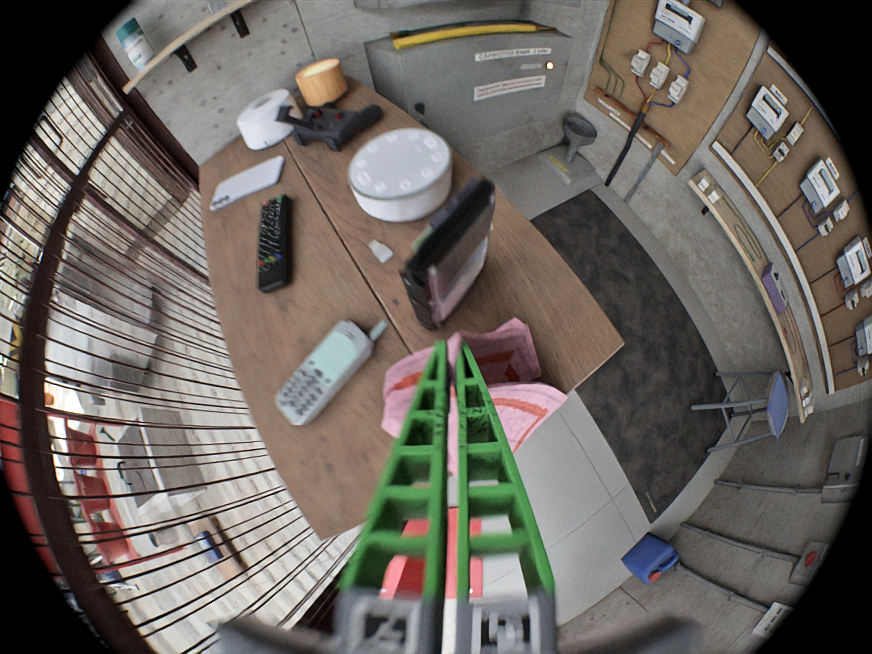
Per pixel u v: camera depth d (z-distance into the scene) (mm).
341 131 389
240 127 391
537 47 502
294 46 383
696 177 650
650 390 1015
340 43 441
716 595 295
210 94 359
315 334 343
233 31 239
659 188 988
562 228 1223
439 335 333
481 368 257
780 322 491
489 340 211
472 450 91
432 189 326
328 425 315
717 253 850
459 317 336
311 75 388
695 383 996
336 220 383
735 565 333
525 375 309
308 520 286
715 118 443
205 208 429
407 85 513
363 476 299
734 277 803
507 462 85
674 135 694
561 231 1219
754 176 432
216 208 415
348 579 57
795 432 464
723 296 918
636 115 797
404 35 460
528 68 580
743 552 346
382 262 360
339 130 386
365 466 302
